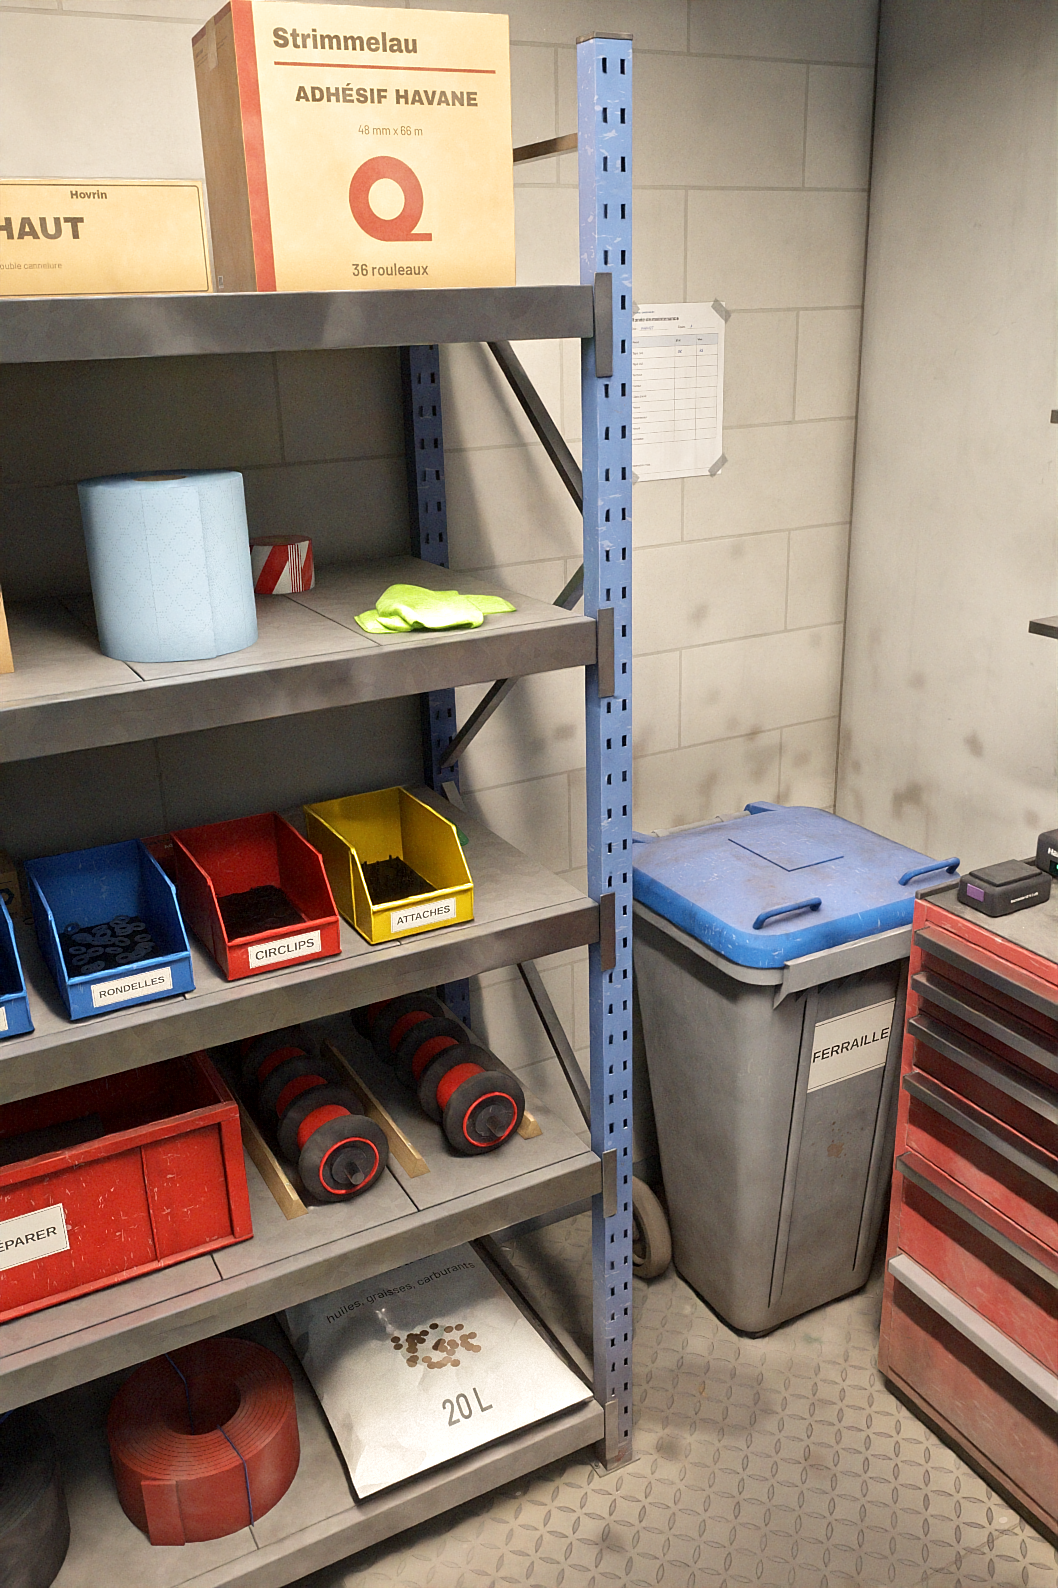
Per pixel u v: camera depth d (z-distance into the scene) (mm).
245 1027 1624
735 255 2319
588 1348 2452
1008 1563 2009
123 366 1901
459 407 2160
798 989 2068
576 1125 2740
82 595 1947
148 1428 1975
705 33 2171
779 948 2046
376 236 1569
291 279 1544
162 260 1481
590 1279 2626
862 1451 2213
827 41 2281
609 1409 2136
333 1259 1791
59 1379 1645
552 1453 2108
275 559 1886
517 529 2274
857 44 2310
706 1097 2312
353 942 1736
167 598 1515
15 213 1405
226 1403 2088
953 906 1970
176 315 1347
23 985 1511
